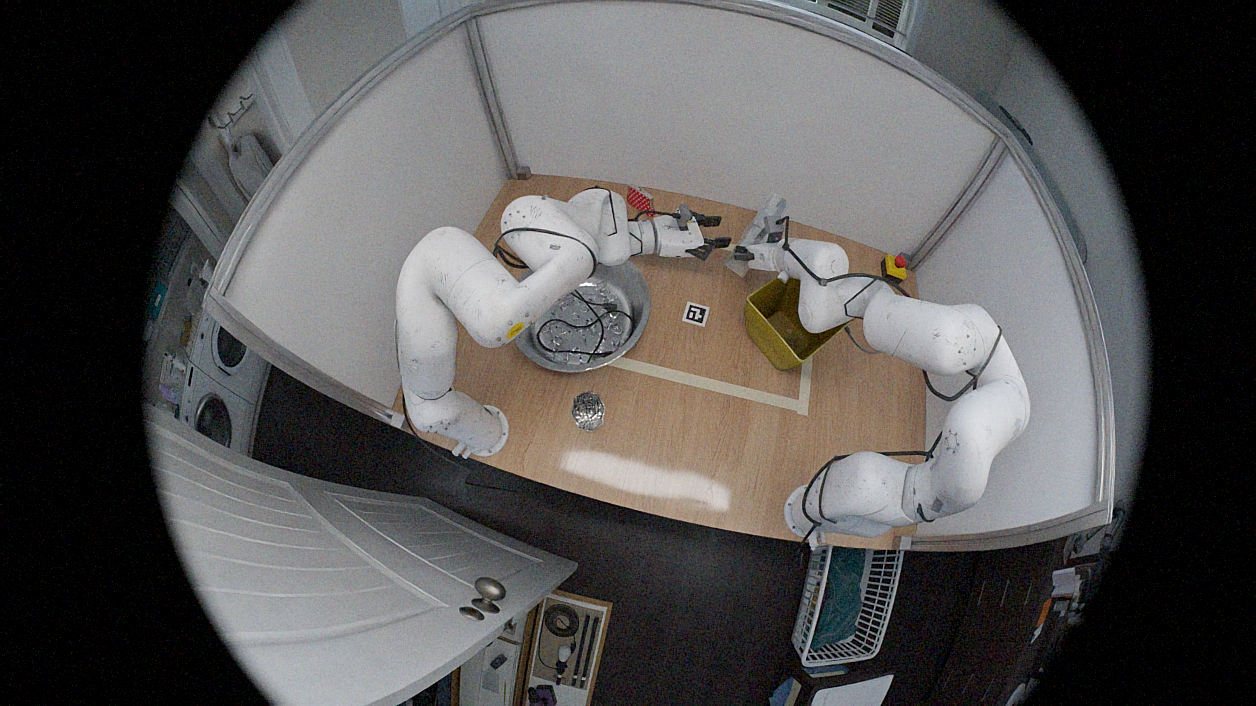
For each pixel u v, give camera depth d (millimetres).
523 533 1559
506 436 847
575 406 872
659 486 821
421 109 640
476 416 711
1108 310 602
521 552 1326
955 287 809
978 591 1185
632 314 958
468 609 590
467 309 389
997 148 483
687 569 1513
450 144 809
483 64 722
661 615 1434
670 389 903
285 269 433
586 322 938
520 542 1510
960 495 290
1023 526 349
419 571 676
